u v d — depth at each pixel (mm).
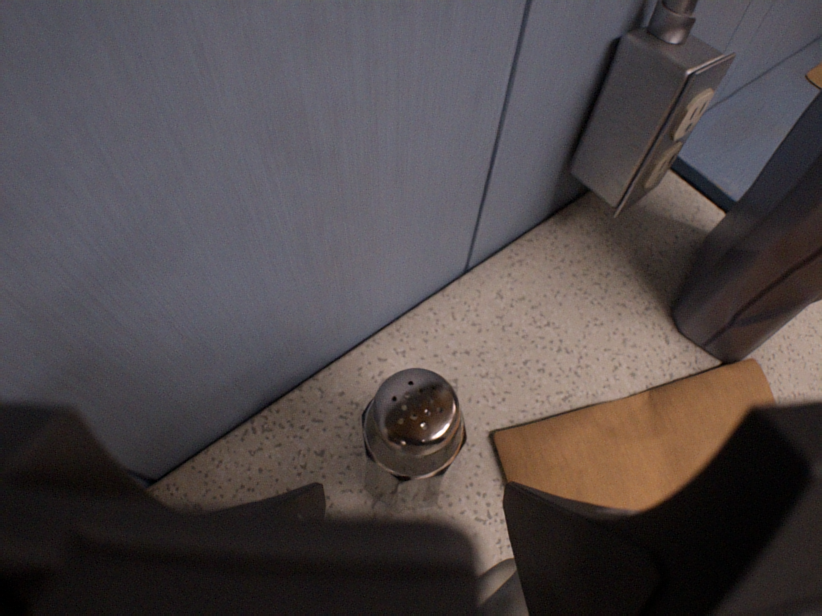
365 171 166
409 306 288
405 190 192
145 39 83
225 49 98
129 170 103
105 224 109
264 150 129
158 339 154
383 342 270
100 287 121
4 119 74
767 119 449
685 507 50
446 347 271
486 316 284
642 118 220
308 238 173
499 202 264
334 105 133
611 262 313
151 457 207
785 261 202
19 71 70
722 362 276
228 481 223
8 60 67
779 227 191
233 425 242
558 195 322
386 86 141
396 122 157
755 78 508
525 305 290
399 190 190
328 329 237
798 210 178
